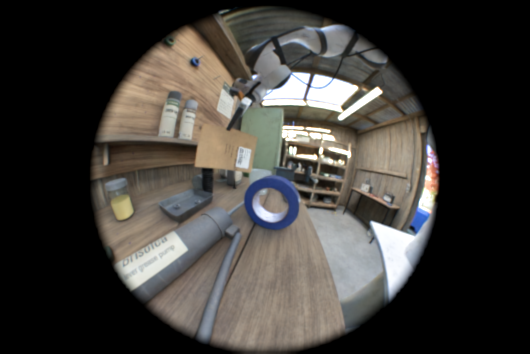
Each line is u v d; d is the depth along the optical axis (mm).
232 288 63
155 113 153
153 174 227
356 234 1055
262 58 127
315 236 172
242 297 53
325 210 2053
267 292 64
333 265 632
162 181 278
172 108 178
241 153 324
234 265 100
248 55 117
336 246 915
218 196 323
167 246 53
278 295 59
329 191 2015
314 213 1902
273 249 140
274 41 75
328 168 2258
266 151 879
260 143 874
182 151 361
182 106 264
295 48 320
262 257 121
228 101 592
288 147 2372
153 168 224
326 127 2025
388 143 784
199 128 430
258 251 133
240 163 330
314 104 1290
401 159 508
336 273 518
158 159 236
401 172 526
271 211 275
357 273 399
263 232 183
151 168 214
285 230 195
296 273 91
